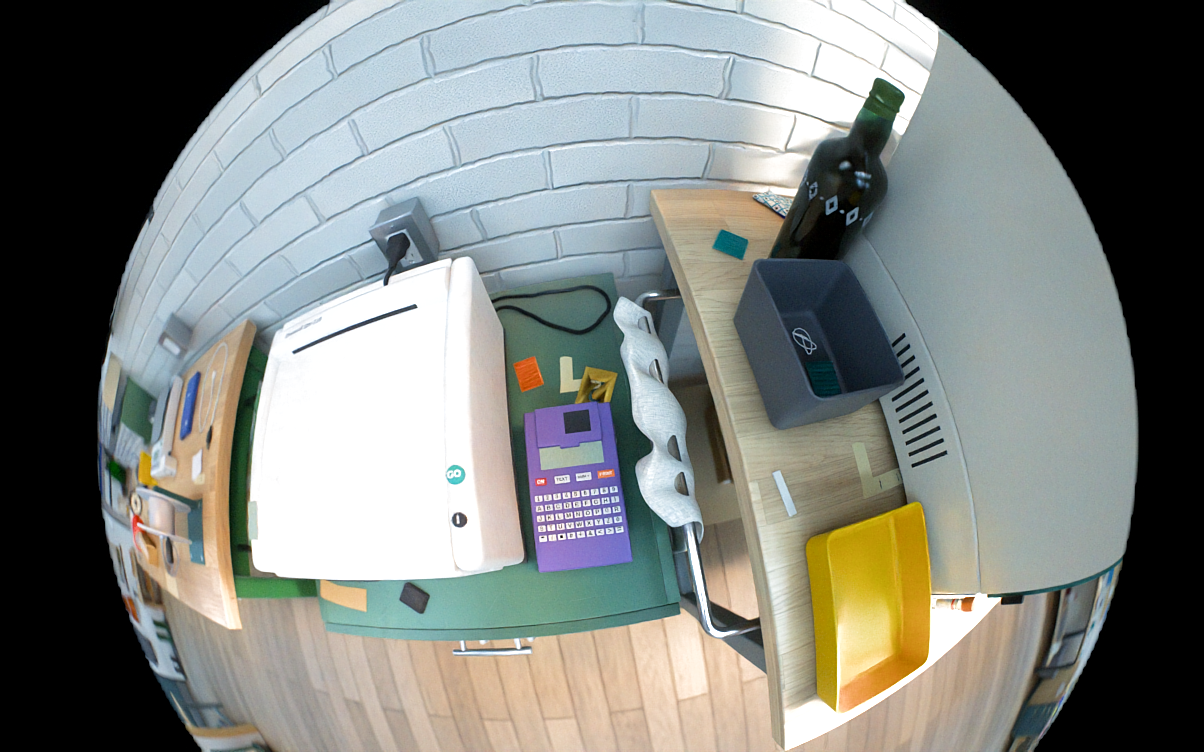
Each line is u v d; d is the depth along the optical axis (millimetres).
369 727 888
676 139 368
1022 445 141
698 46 219
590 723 978
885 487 318
